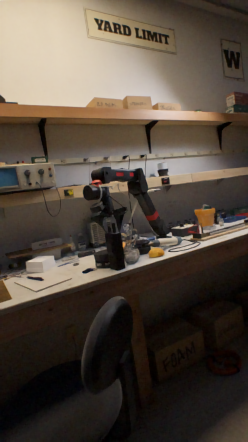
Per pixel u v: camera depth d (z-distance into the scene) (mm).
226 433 1212
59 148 1632
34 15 1546
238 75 2438
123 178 1127
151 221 1319
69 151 1663
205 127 2246
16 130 1508
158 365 1576
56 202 1628
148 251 1254
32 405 883
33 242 1445
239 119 2080
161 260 1094
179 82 2097
